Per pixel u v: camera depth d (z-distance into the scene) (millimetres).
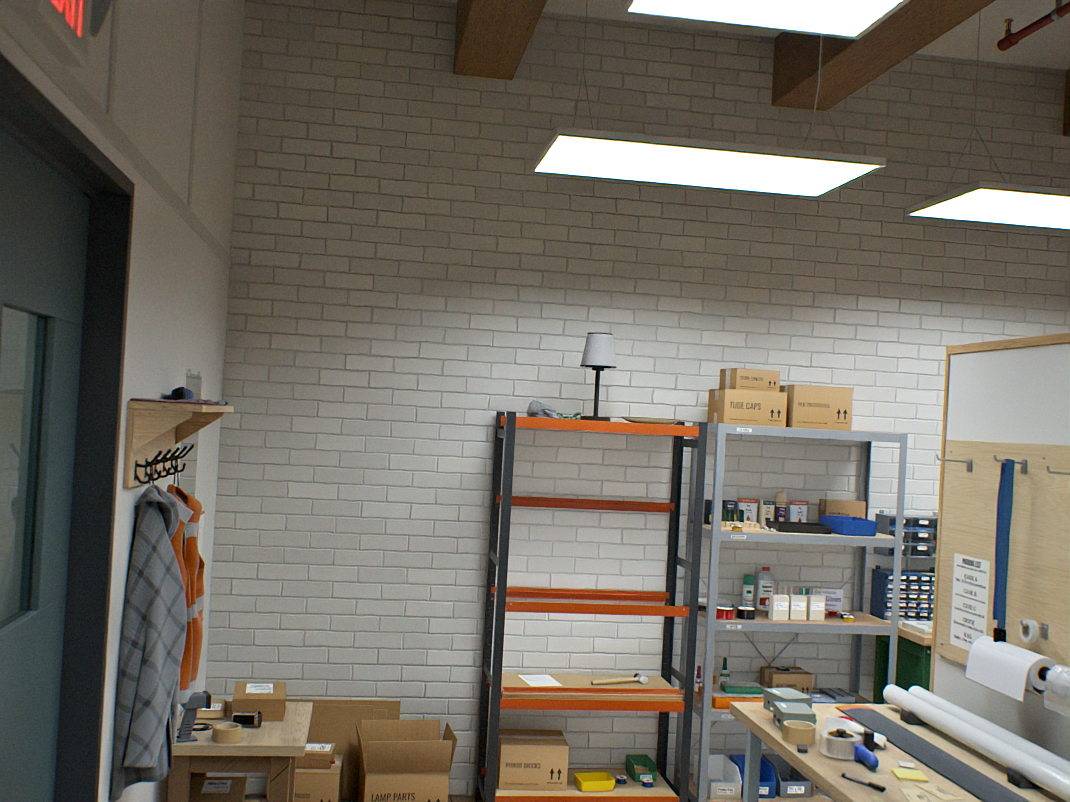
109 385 2934
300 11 5124
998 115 5649
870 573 5532
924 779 2923
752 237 5448
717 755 5249
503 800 4829
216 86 4361
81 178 2745
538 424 4861
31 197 2426
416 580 5191
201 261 4234
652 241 5371
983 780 2919
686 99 5401
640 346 5360
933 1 4056
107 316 2934
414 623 5189
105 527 2930
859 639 5483
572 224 5312
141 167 3022
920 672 5041
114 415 2935
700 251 5408
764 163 4132
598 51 5336
